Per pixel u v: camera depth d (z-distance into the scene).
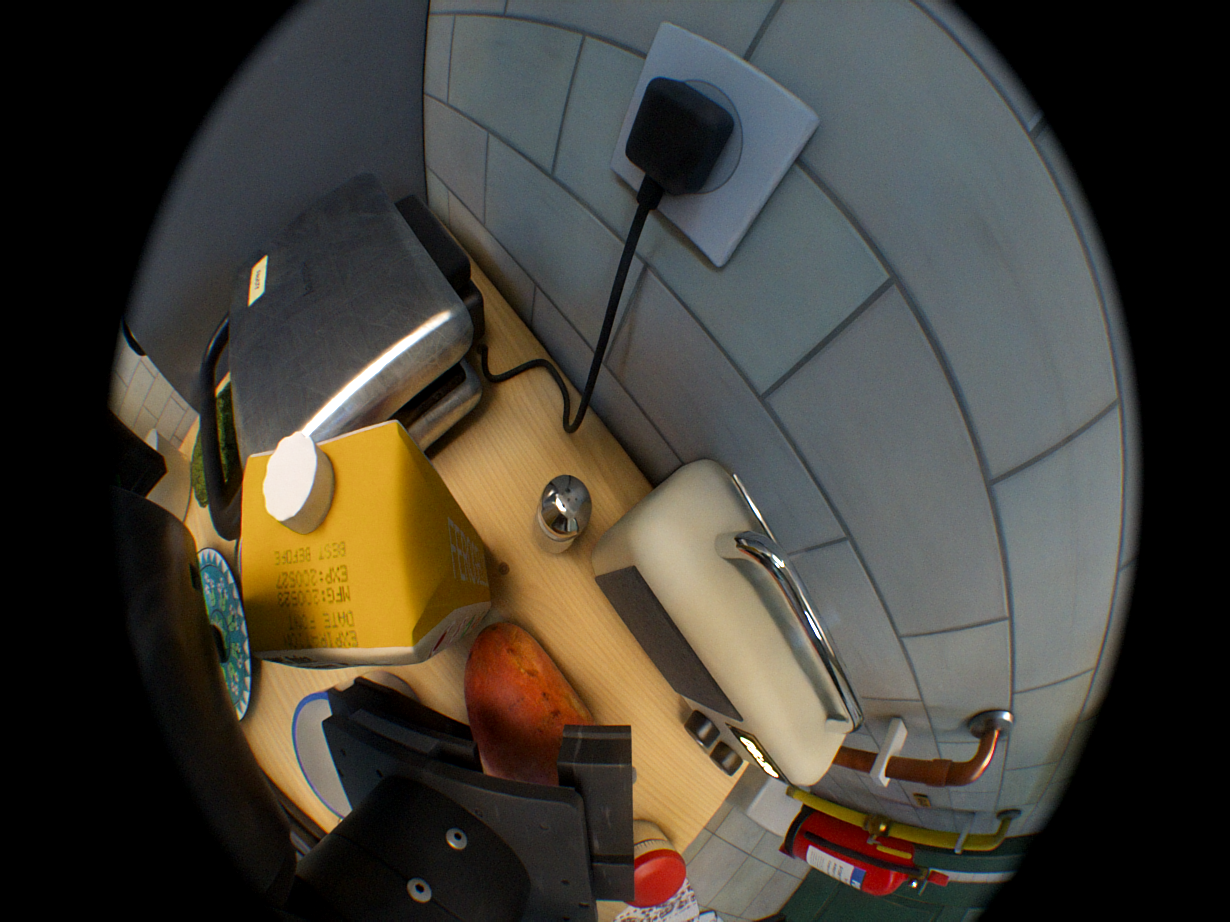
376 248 0.161
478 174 0.229
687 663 0.168
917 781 0.134
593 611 0.259
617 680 0.248
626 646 0.259
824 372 0.137
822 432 0.156
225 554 0.134
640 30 0.080
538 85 0.133
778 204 0.107
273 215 0.136
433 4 0.088
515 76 0.134
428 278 0.170
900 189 0.064
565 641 0.244
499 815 0.060
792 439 0.174
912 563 0.141
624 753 0.087
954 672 0.131
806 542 0.206
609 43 0.093
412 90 0.174
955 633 0.124
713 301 0.163
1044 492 0.053
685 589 0.149
